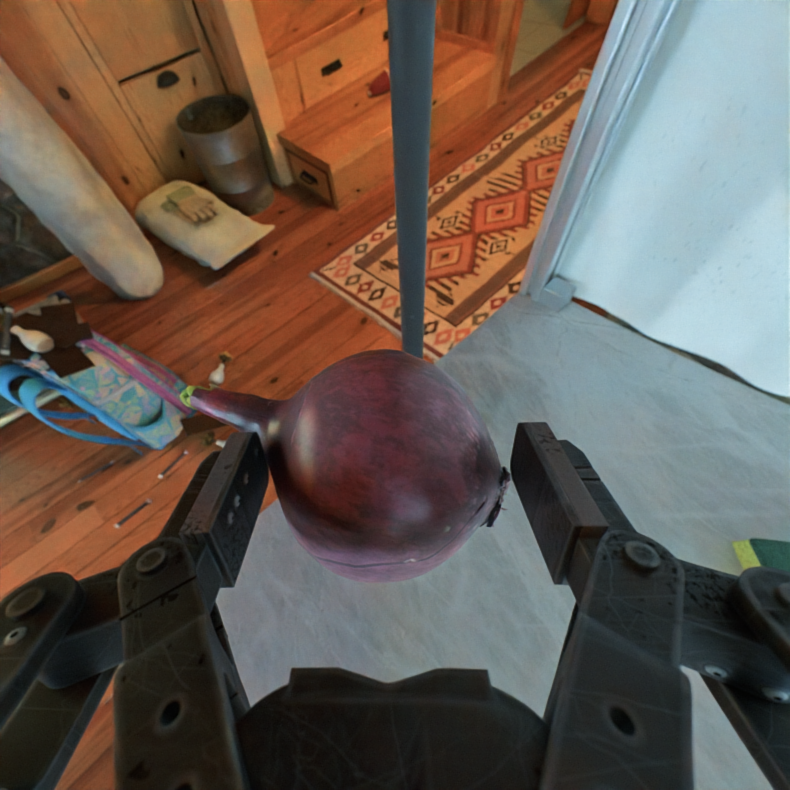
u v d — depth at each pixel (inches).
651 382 17.54
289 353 58.35
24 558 46.81
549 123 80.93
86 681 3.21
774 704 2.89
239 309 64.24
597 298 19.82
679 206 15.02
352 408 3.84
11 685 2.57
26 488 51.38
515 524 15.06
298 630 14.04
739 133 12.96
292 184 81.10
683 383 17.37
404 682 2.40
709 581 2.95
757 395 16.79
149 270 64.95
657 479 15.43
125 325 64.90
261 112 70.00
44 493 50.74
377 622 13.90
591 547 3.18
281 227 74.27
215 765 1.98
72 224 55.08
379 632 13.74
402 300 10.77
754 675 2.80
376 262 66.32
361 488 3.63
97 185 56.81
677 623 2.54
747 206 13.68
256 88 67.47
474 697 2.33
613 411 17.02
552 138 78.31
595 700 2.08
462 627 13.57
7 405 56.07
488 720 2.22
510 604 13.77
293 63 70.85
